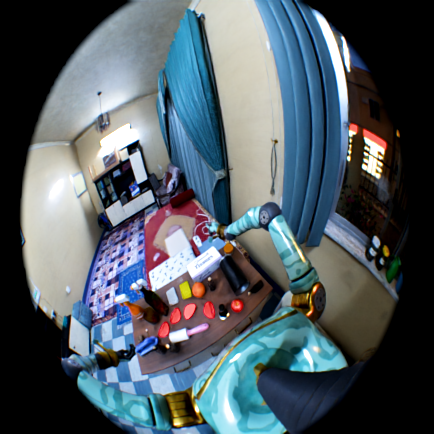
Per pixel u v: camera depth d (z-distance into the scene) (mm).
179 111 1326
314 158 329
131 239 2491
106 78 707
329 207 378
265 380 66
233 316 523
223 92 829
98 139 2084
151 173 3696
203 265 719
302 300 185
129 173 3209
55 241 647
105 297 1292
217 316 538
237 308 508
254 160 904
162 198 2915
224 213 1485
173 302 609
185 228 1723
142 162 3018
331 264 503
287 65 232
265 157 792
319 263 603
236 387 83
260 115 661
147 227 1942
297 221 544
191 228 1699
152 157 3511
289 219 555
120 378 400
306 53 118
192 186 2602
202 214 1910
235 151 1066
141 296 1379
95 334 714
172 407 60
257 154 849
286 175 515
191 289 680
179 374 659
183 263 1106
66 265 861
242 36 345
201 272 683
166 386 528
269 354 116
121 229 2975
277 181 778
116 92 1331
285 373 51
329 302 522
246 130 837
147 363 327
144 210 3569
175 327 506
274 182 807
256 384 85
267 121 638
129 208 3239
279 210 287
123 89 1423
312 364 62
